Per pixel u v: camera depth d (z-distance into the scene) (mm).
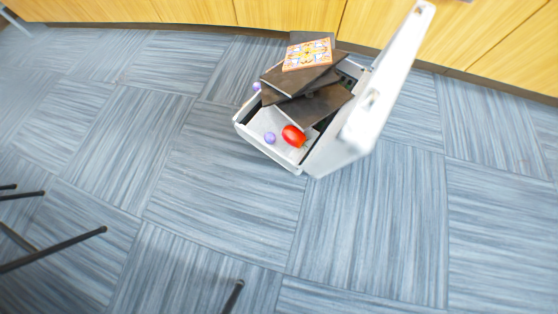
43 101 768
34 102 772
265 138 515
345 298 420
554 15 338
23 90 820
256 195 543
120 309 423
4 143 679
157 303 431
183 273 462
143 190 562
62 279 453
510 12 373
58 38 1003
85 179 586
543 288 374
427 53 569
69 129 683
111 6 729
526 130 571
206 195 549
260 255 477
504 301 375
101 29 985
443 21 459
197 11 679
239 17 668
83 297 434
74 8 779
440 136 583
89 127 679
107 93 749
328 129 509
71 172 600
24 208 549
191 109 677
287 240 489
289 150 527
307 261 464
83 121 694
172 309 425
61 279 453
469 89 660
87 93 761
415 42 282
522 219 452
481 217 468
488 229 452
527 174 505
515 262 409
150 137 640
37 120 719
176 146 620
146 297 437
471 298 388
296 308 418
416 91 664
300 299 427
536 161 520
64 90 785
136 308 425
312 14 583
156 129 652
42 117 724
